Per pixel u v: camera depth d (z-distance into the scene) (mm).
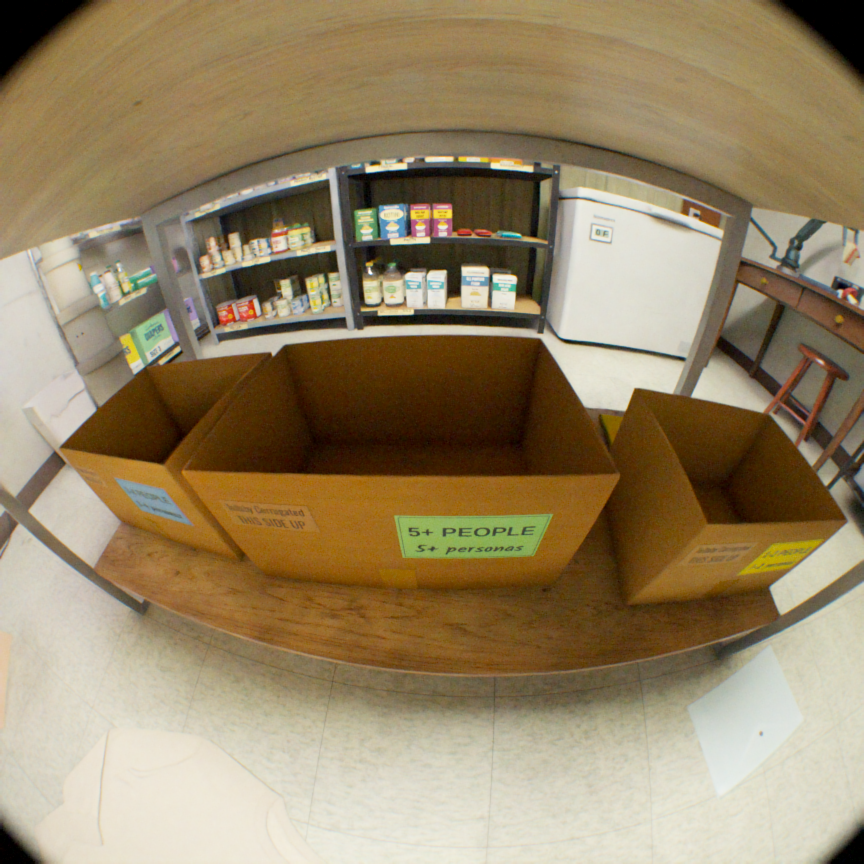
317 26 78
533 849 228
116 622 489
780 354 1191
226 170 390
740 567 302
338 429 659
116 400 490
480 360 543
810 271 802
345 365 555
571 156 384
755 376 1447
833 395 820
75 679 338
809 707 245
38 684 277
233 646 515
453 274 1904
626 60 95
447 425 646
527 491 284
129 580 408
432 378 572
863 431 638
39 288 638
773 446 393
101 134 94
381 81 181
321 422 647
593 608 402
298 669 497
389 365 555
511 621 401
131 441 546
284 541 366
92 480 394
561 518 314
